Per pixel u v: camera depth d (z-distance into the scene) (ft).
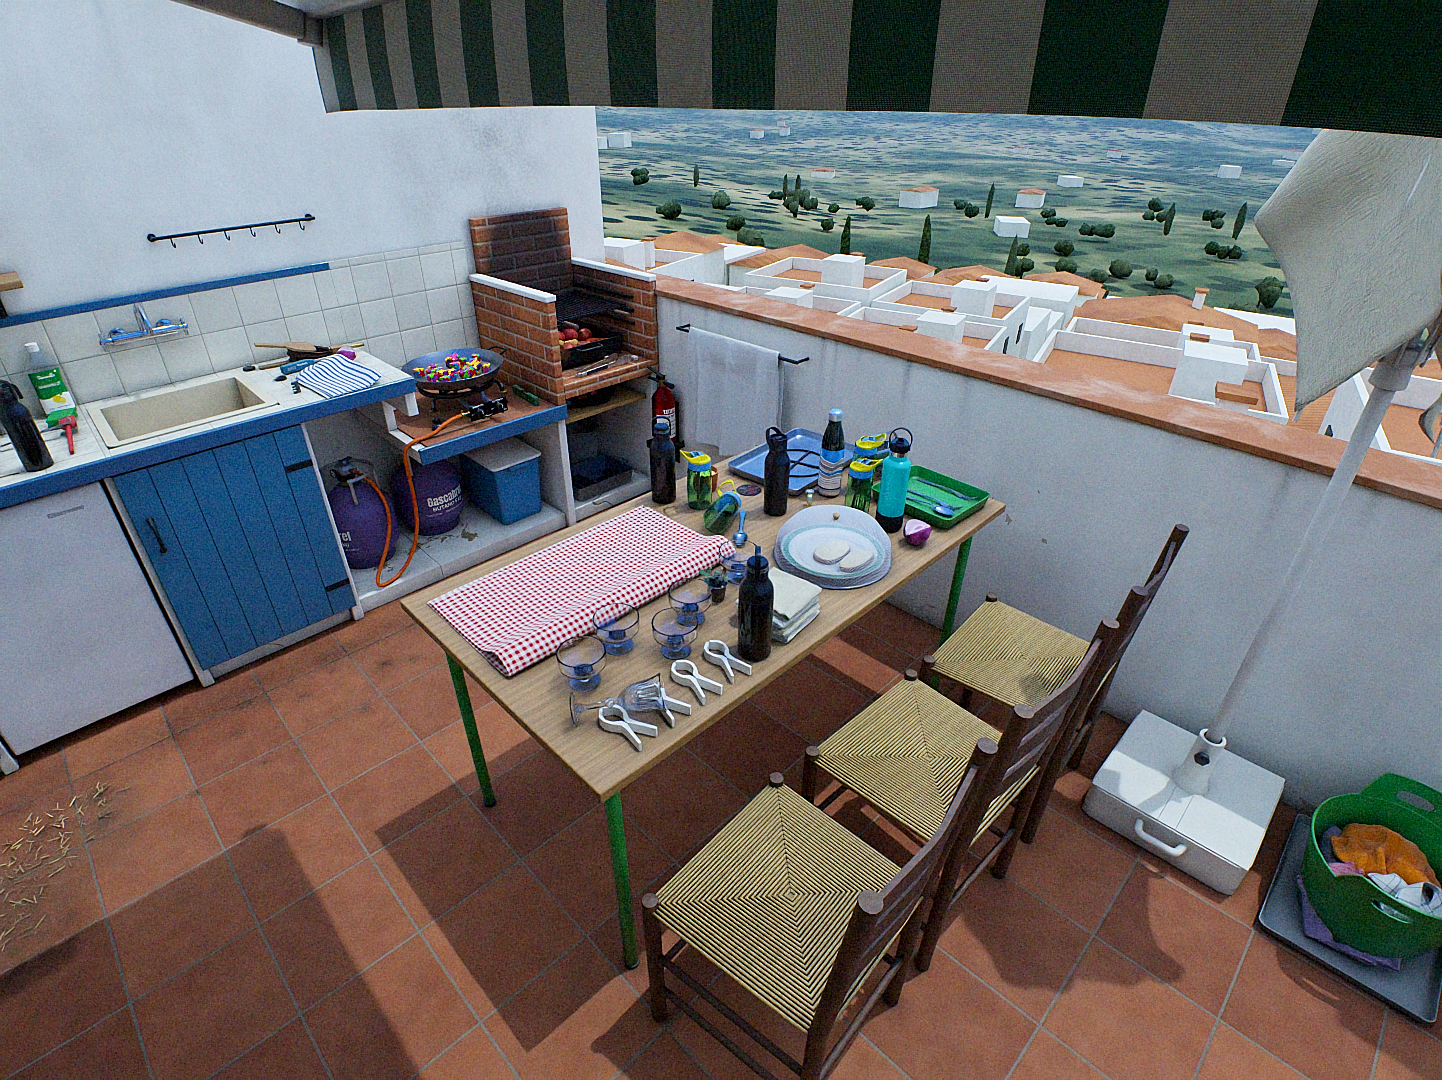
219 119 7.977
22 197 7.052
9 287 6.755
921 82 1.803
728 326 9.985
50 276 7.456
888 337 8.582
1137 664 7.536
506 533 10.864
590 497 11.766
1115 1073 4.961
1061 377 7.408
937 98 1.791
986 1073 4.992
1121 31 1.464
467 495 11.891
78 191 7.353
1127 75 1.487
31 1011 5.232
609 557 6.197
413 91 3.539
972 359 7.889
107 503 6.975
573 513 11.370
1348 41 1.219
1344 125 1.270
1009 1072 4.993
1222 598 6.678
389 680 8.475
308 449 8.180
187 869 6.330
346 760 7.442
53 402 7.645
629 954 5.545
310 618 8.897
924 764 5.567
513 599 5.688
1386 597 5.720
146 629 7.651
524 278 11.281
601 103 2.645
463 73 3.188
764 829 5.055
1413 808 5.898
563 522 11.426
